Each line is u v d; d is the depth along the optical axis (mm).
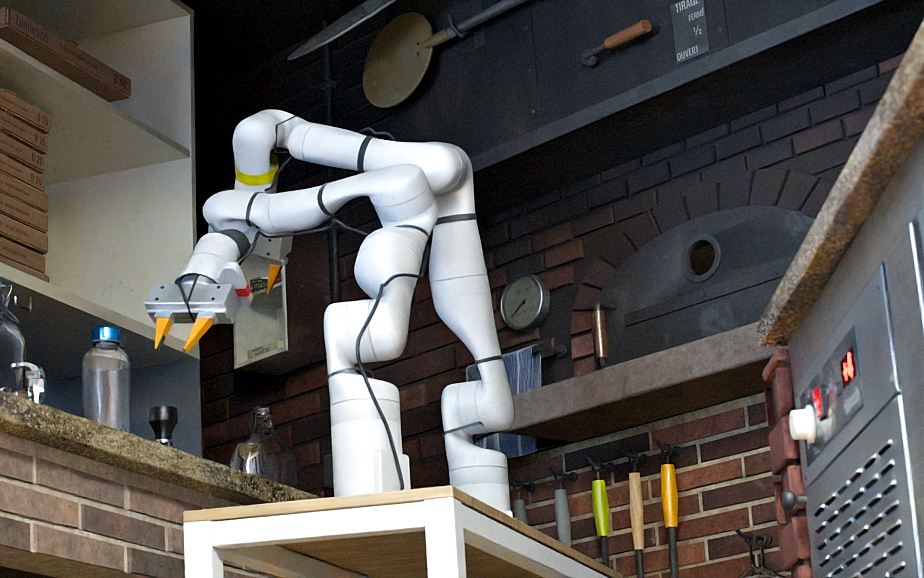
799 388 2102
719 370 3285
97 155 4167
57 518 2536
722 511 3482
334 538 2477
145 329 3903
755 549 3405
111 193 4262
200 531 2499
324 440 4386
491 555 2912
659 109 3527
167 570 2771
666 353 3381
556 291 3902
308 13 4569
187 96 4257
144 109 4290
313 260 4448
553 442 3825
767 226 3476
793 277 1964
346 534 2451
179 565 2805
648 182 3743
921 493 1595
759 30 3263
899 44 3279
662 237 3669
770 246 3464
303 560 2797
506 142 3709
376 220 4381
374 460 2641
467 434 3233
